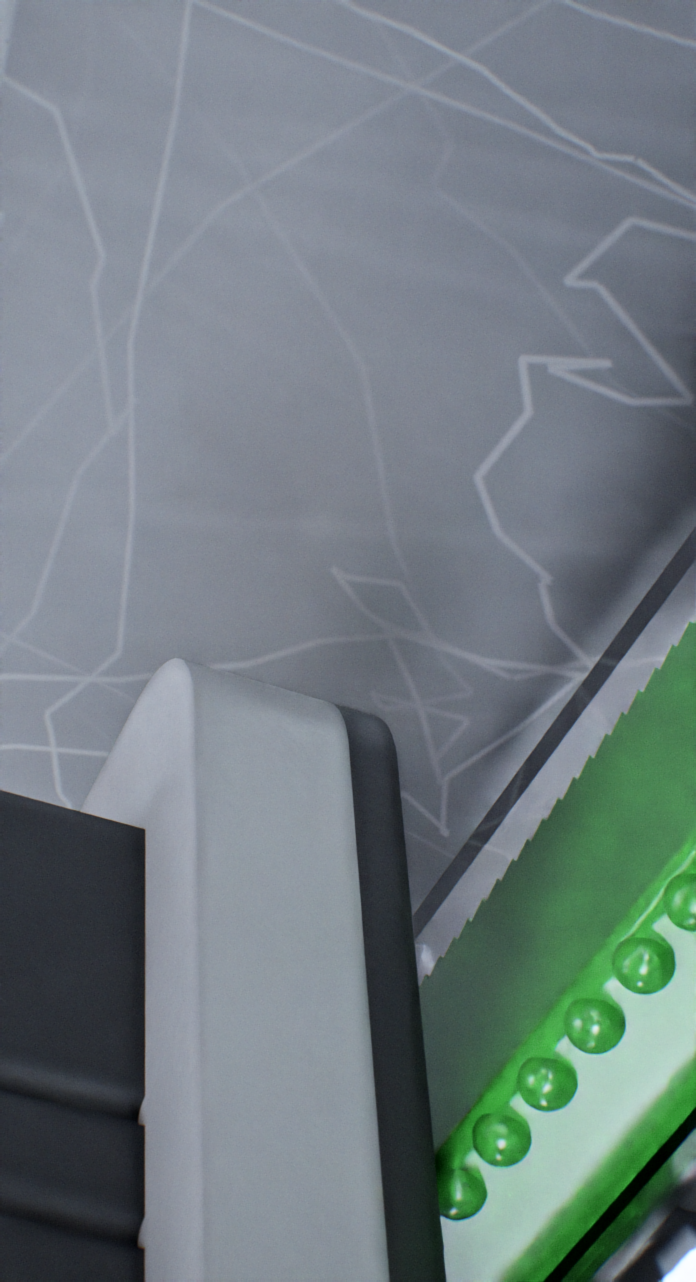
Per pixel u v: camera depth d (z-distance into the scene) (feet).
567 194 0.360
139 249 0.379
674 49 0.346
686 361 0.369
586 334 0.370
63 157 0.375
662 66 0.348
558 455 0.381
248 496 0.396
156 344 0.387
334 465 0.390
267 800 0.271
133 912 0.272
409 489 0.389
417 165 0.363
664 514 0.382
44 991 0.260
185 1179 0.238
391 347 0.378
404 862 0.272
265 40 0.359
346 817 0.274
